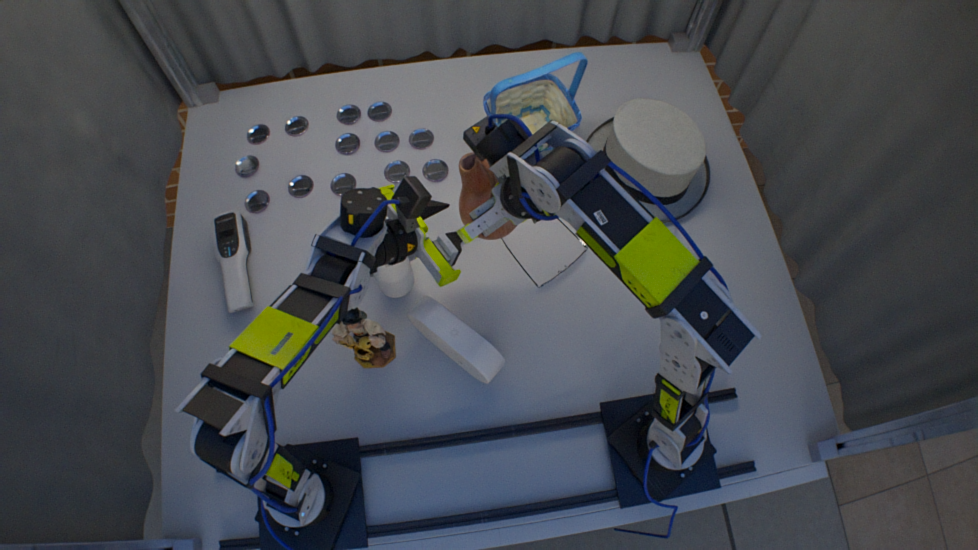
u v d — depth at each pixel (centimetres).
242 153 121.2
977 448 169.4
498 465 96.8
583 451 97.8
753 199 118.0
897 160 78.6
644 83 129.9
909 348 82.2
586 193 59.0
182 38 114.6
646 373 103.2
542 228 114.5
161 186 115.8
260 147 121.8
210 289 108.7
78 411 78.5
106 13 93.7
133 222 100.7
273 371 56.8
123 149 100.5
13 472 60.1
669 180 107.8
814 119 98.3
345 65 130.6
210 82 128.9
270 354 58.3
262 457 59.2
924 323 77.6
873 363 91.6
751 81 118.6
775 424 99.5
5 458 59.3
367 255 69.7
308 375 102.5
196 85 123.3
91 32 86.6
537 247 112.9
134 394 93.9
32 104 71.7
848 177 89.9
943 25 64.1
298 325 62.3
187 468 95.4
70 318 79.1
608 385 102.3
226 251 105.6
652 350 104.9
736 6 119.0
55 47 78.1
